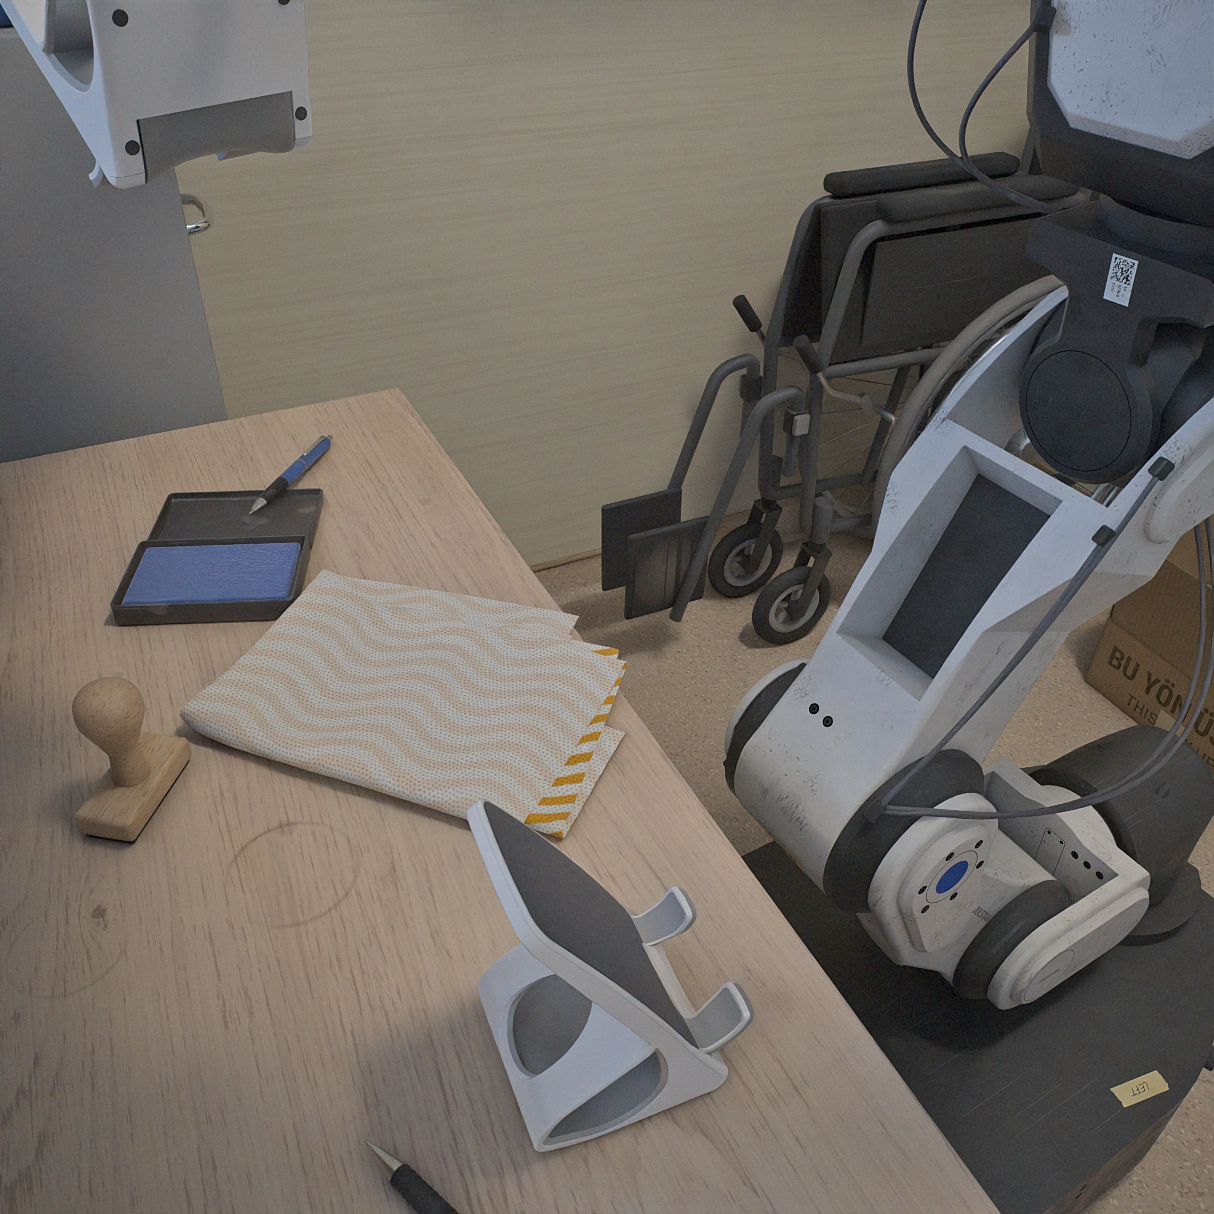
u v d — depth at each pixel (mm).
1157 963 1130
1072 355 683
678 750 1613
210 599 655
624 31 1408
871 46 1578
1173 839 1084
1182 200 584
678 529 1602
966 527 751
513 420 1668
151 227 826
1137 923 1147
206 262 1339
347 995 456
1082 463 707
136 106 342
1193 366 653
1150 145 568
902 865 704
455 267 1487
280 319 1420
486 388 1615
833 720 748
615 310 1638
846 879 729
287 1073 428
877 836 712
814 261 1529
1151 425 657
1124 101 564
